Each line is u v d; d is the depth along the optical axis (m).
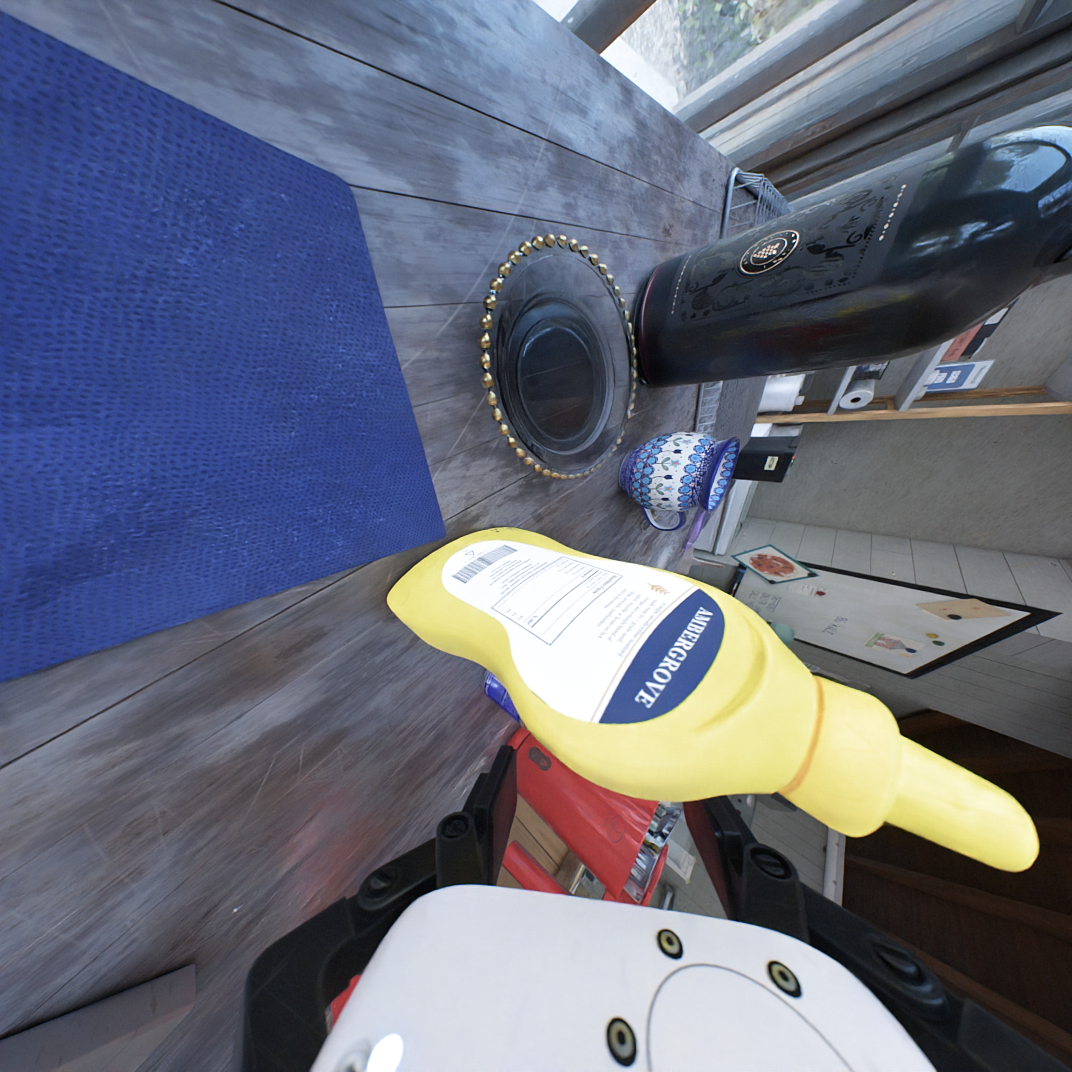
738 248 0.174
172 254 0.070
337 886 0.189
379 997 0.051
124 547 0.079
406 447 0.127
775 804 2.707
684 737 0.065
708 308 0.189
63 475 0.069
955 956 1.558
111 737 0.091
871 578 1.225
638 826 0.235
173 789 0.107
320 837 0.166
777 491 1.744
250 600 0.104
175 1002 0.121
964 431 1.157
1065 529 1.194
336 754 0.155
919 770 0.061
